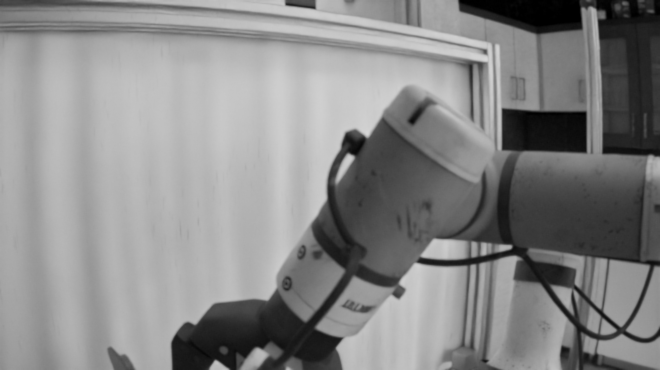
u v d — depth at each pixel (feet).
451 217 0.899
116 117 1.965
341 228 0.867
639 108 8.327
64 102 1.861
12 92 1.733
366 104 2.682
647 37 7.978
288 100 2.425
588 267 2.462
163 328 2.147
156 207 2.103
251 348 1.037
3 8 1.544
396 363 2.945
